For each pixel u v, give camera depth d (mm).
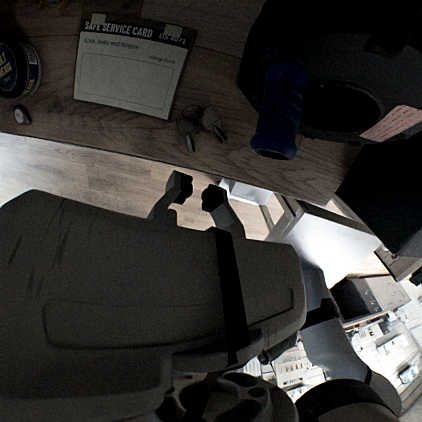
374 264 2247
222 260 76
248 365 1262
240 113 182
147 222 68
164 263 63
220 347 50
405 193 141
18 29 86
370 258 2075
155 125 189
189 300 61
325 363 205
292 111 65
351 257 358
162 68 147
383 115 71
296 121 67
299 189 245
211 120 183
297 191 247
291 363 1281
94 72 139
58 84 141
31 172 1104
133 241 60
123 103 166
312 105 130
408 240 128
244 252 94
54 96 149
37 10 81
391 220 156
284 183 239
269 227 969
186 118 180
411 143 134
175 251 69
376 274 2588
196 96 170
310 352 240
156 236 67
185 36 127
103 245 52
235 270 77
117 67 140
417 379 1013
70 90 149
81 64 130
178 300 58
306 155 211
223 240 87
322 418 52
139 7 104
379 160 187
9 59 87
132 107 170
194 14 114
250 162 220
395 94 51
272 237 337
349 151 203
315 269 368
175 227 76
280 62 62
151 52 135
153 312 52
